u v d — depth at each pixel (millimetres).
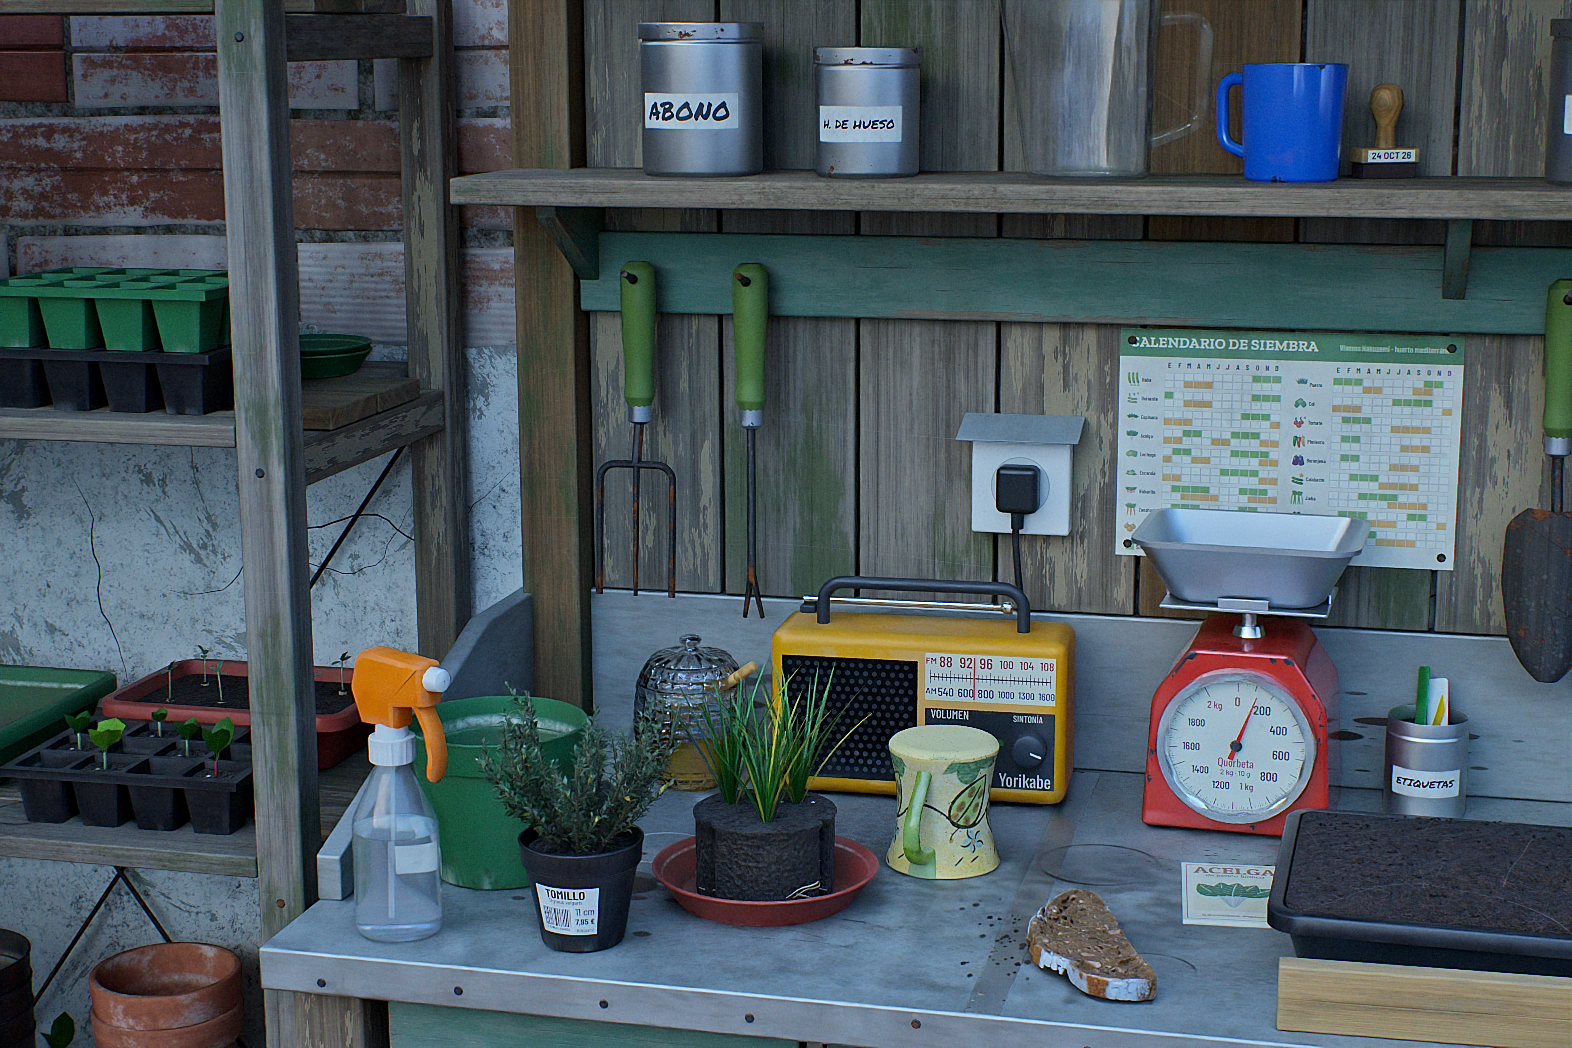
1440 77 1958
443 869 1863
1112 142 2032
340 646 2337
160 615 2380
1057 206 1875
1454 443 2010
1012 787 2028
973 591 2033
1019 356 2086
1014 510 2065
